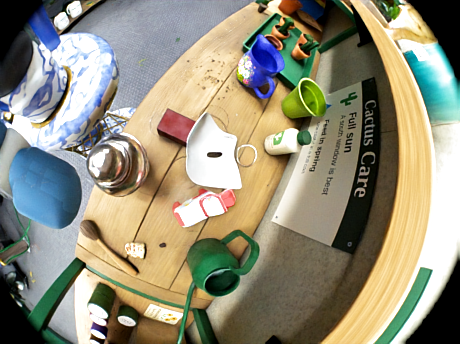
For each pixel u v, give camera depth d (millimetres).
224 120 397
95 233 269
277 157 449
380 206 164
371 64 255
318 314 148
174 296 345
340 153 292
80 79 196
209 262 278
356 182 227
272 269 300
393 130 176
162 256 342
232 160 387
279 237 342
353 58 339
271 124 444
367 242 158
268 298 253
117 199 311
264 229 405
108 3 801
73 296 741
